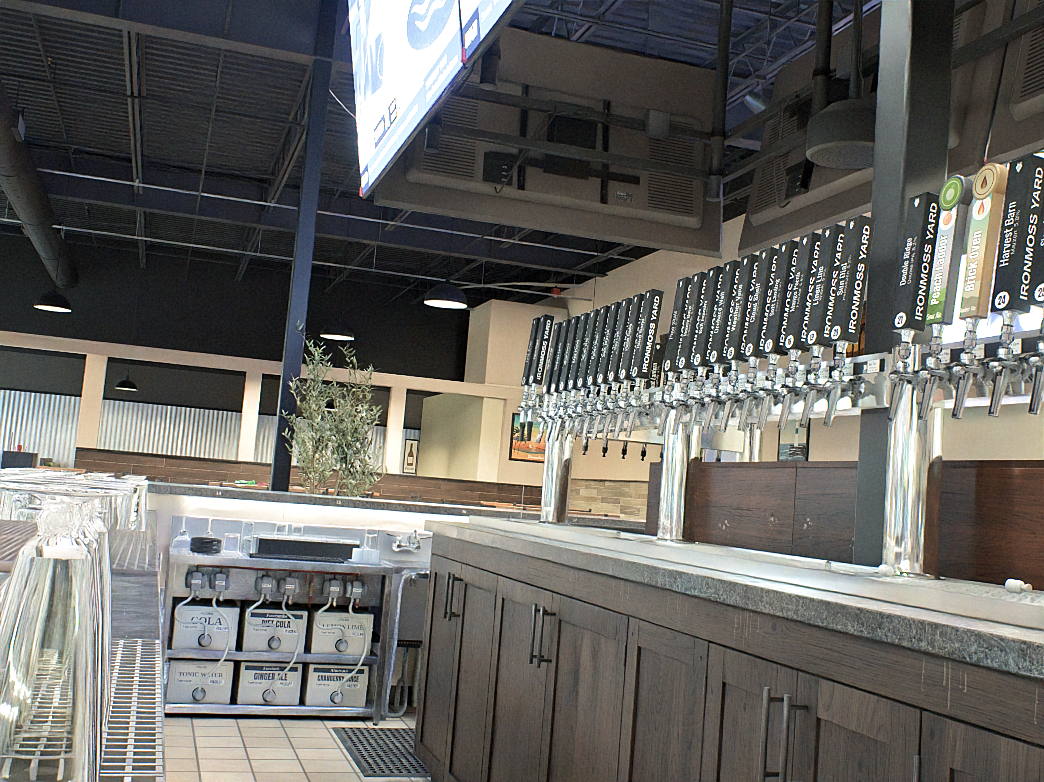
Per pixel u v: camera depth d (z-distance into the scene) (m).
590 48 5.401
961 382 2.053
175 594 5.378
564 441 4.025
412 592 5.705
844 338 2.439
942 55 2.759
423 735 4.458
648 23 8.139
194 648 5.376
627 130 5.328
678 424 3.162
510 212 5.108
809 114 4.597
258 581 5.427
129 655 1.203
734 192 11.261
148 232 18.255
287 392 8.269
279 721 5.421
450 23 3.363
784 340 2.670
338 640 5.584
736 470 3.781
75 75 11.081
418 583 5.717
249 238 17.254
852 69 3.935
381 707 5.637
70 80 11.293
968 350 2.064
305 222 8.396
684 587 2.369
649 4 8.152
